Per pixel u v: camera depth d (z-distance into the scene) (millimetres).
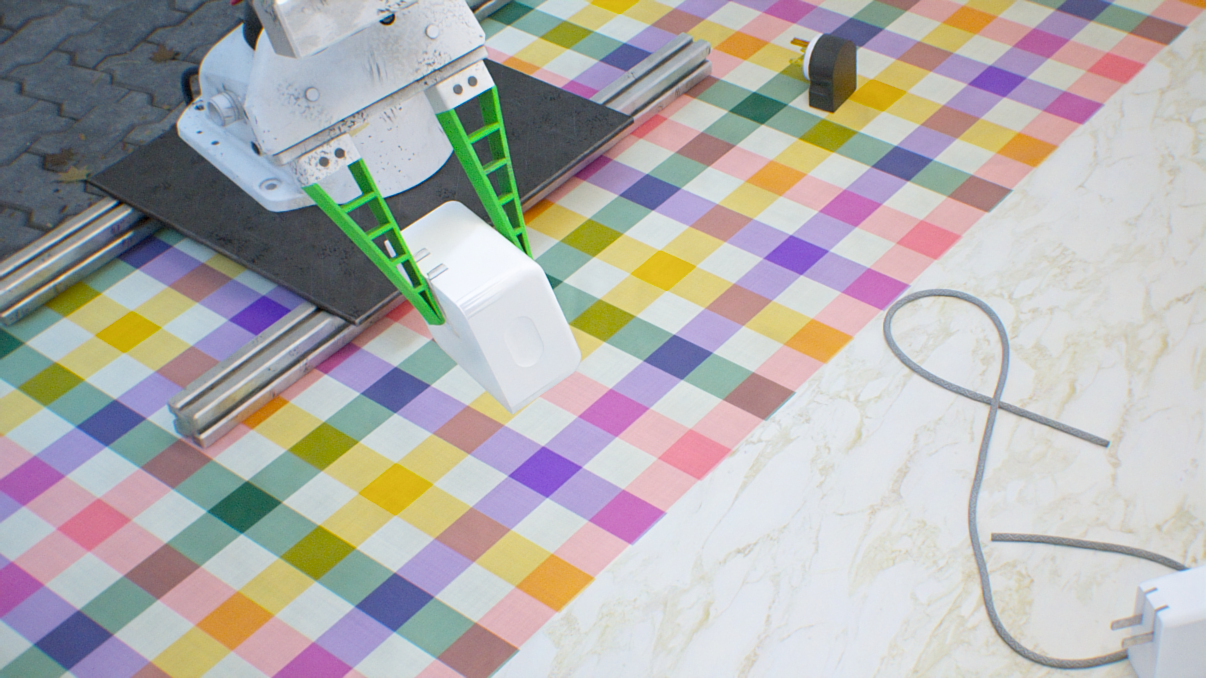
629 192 1433
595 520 1174
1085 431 1201
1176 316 1279
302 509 1200
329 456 1235
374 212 819
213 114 1410
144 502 1215
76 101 3271
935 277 1329
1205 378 1231
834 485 1181
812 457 1201
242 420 1264
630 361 1285
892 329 1290
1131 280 1311
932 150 1446
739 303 1324
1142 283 1308
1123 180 1399
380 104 810
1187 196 1378
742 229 1388
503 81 1495
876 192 1410
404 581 1146
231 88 1399
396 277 814
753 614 1106
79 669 1112
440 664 1095
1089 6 1586
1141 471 1171
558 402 1259
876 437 1211
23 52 3410
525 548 1160
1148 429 1199
